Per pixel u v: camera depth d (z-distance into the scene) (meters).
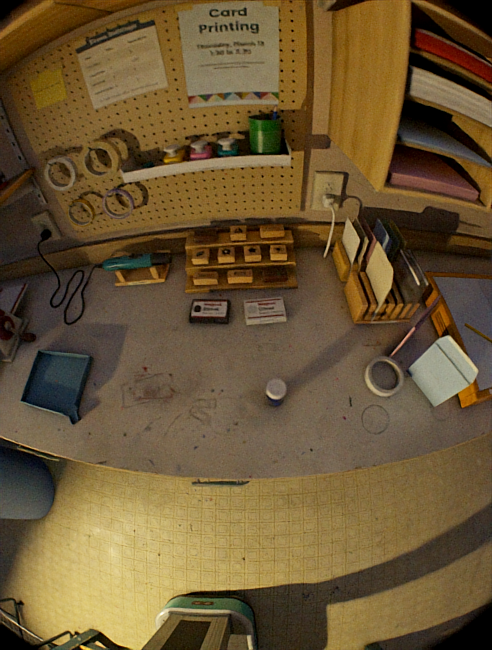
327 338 0.613
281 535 0.989
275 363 0.589
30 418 0.537
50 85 0.336
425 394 0.498
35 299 0.791
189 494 1.145
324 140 0.531
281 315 0.638
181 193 0.654
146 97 0.423
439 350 0.421
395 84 0.202
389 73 0.201
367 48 0.216
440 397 0.453
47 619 0.535
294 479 1.153
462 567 0.613
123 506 1.102
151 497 1.137
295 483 1.140
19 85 0.302
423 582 0.650
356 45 0.238
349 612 0.654
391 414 0.489
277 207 0.692
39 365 0.626
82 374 0.583
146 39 0.300
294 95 0.426
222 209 0.701
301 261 0.766
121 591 0.791
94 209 0.673
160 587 0.829
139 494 1.145
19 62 0.254
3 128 0.397
